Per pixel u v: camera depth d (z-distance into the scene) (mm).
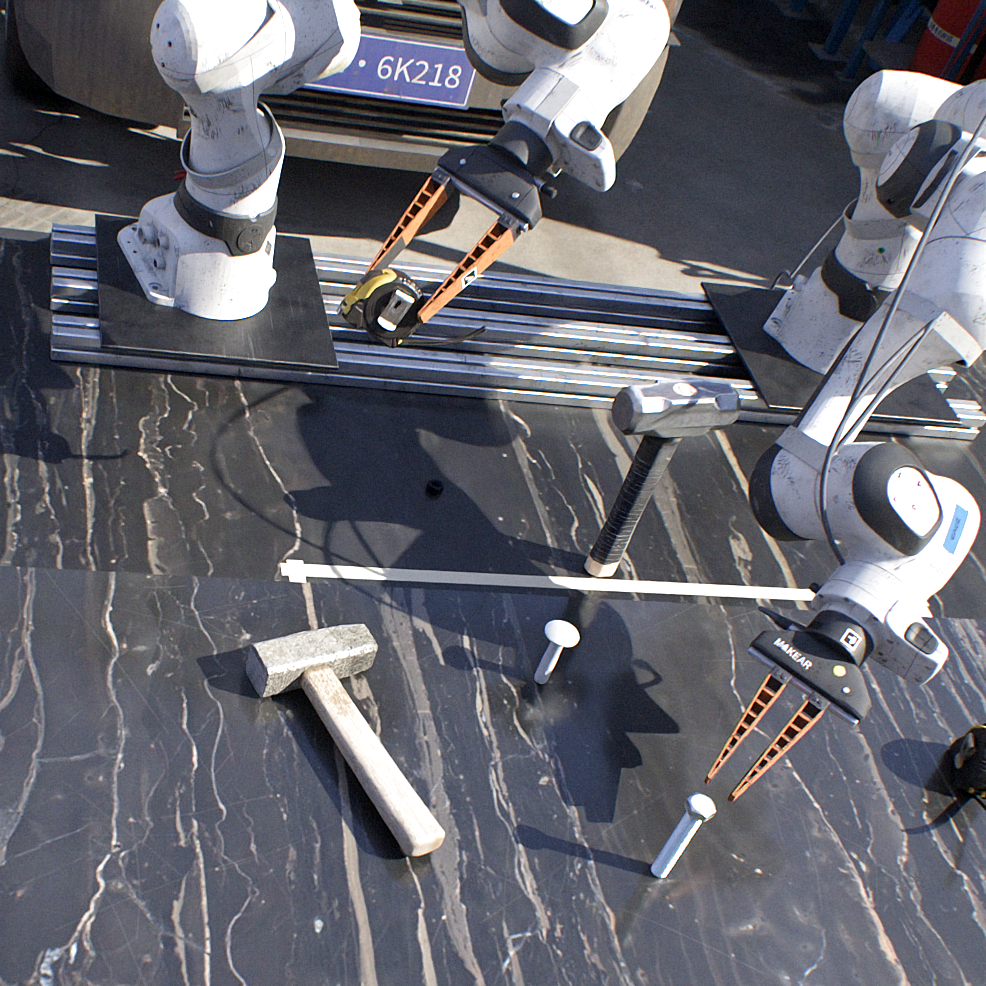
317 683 1416
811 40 5313
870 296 1927
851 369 1482
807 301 1996
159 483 1631
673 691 1560
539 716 1492
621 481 1814
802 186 4426
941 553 1401
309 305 1866
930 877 1447
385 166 3404
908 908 1413
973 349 1428
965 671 1684
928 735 1594
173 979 1194
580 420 1890
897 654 1396
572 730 1487
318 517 1646
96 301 1826
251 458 1696
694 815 1299
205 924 1237
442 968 1254
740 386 1954
